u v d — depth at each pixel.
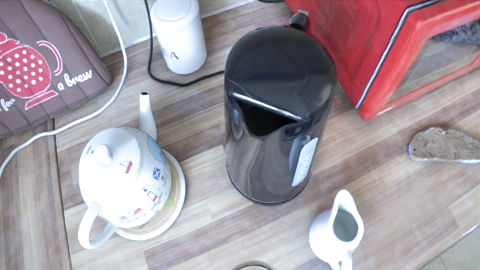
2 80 0.539
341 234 0.497
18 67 0.545
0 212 0.537
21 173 0.574
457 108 0.601
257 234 0.510
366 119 0.571
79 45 0.562
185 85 0.645
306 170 0.437
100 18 0.620
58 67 0.572
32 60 0.550
